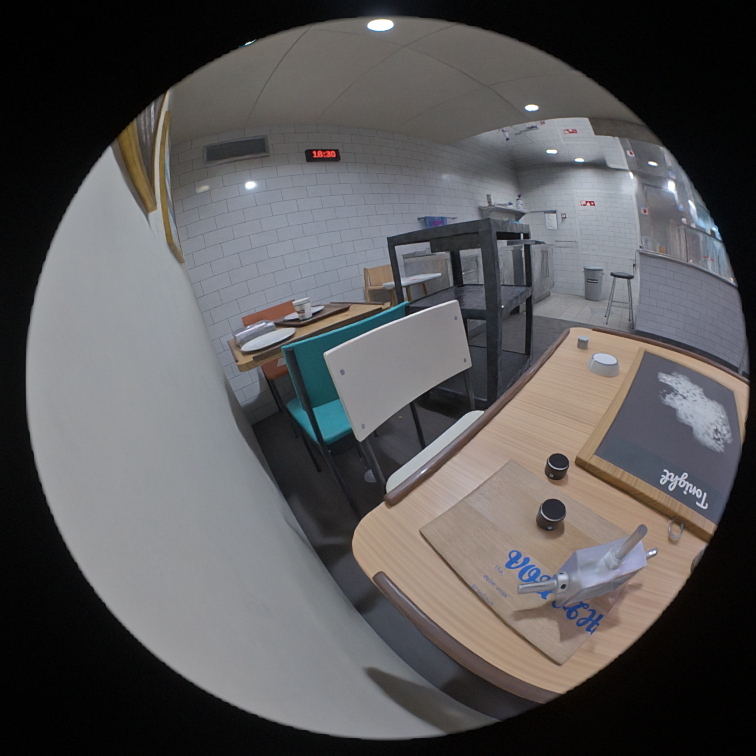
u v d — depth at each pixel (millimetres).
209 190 1171
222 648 60
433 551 184
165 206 502
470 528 192
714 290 813
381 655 339
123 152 86
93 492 51
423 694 218
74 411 57
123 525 63
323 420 900
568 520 167
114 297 139
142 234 261
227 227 1353
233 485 348
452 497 230
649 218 1888
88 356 83
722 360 921
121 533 58
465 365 737
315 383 673
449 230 958
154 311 283
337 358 492
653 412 223
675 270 1225
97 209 79
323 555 851
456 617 129
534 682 55
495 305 980
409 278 1949
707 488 90
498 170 2947
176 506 135
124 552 51
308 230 1719
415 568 173
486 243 876
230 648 65
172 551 94
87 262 81
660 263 1357
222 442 444
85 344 81
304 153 1465
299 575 362
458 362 724
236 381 1696
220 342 1556
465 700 264
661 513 123
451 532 193
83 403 68
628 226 2290
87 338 84
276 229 1571
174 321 428
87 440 63
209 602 89
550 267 3400
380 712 86
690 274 1066
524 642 93
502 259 2413
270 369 1521
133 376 153
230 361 1634
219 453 372
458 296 1385
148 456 130
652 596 60
